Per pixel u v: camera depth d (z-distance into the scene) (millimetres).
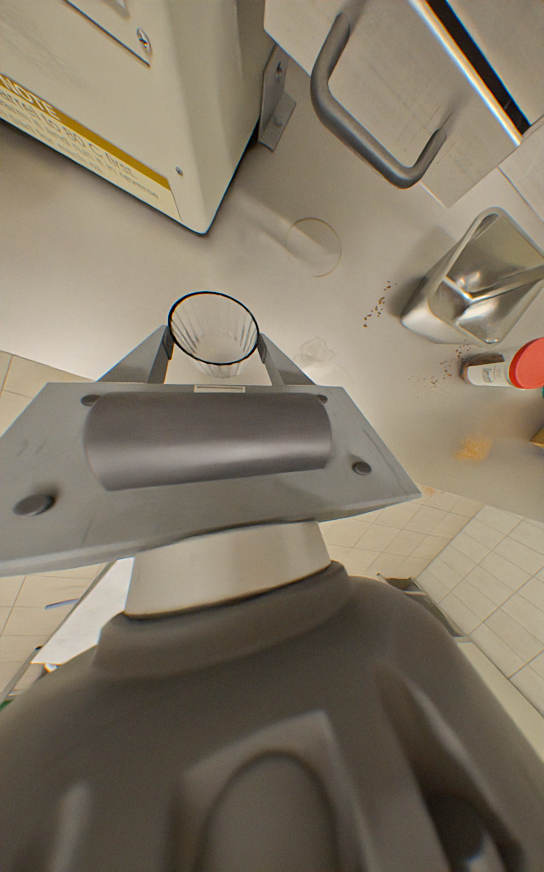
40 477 50
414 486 68
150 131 149
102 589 386
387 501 63
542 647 1297
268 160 242
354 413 90
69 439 59
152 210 236
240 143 207
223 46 137
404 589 2085
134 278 253
